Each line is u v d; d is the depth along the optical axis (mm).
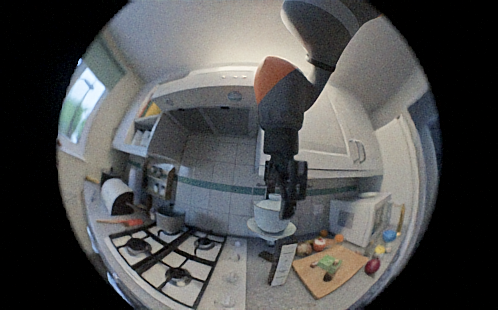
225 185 590
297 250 293
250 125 516
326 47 62
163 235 268
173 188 568
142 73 471
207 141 686
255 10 184
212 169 621
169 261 139
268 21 263
